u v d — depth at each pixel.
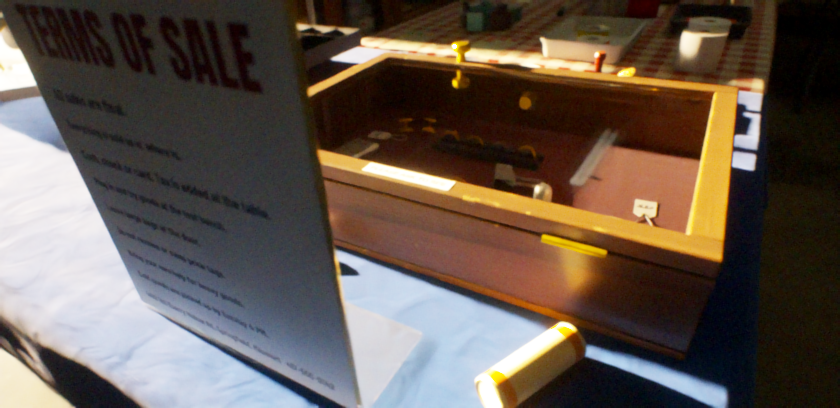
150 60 0.218
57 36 0.249
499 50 0.949
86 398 0.442
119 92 0.245
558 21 1.124
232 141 0.218
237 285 0.287
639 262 0.296
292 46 0.178
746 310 0.350
